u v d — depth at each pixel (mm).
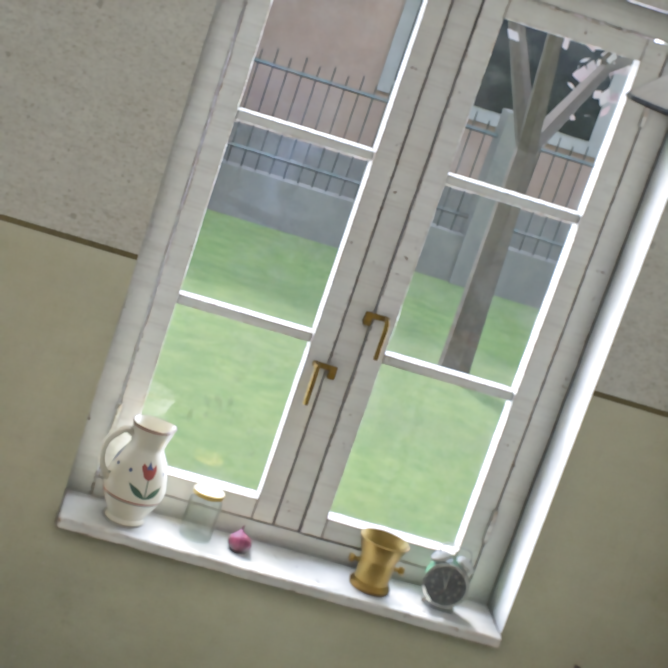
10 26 3126
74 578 3409
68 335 3281
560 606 3487
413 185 3391
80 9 3126
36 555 3392
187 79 3170
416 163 3381
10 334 3274
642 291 3327
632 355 3359
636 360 3362
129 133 3189
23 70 3148
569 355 3501
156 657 3463
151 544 3366
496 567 3612
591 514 3440
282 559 3498
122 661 3461
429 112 3356
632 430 3399
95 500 3485
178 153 3347
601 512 3440
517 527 3593
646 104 1447
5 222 3218
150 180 3214
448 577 3482
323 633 3471
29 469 3345
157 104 3178
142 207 3226
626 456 3412
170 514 3538
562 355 3500
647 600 3495
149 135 3192
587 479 3420
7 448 3332
